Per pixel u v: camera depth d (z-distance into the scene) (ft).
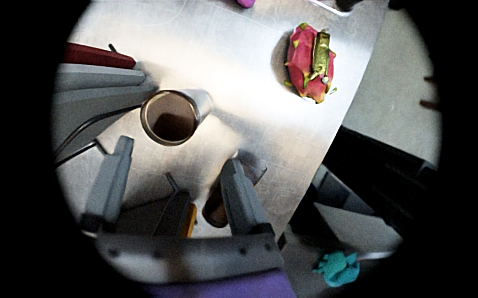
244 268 0.255
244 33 0.946
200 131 1.047
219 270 0.235
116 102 0.640
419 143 4.606
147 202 1.121
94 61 0.596
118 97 0.603
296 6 0.937
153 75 0.949
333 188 3.946
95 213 0.232
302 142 1.128
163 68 0.946
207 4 0.893
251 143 1.095
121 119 0.984
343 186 3.684
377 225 2.271
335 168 2.505
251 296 0.218
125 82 0.772
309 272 1.447
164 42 0.916
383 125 4.310
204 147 1.072
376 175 1.821
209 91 0.999
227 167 0.557
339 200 3.632
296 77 0.848
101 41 0.873
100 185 0.274
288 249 1.336
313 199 3.683
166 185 1.105
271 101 1.047
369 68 3.923
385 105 4.186
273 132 1.093
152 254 0.210
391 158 1.717
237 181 0.479
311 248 1.363
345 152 2.428
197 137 1.053
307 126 1.106
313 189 3.691
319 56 0.726
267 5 0.922
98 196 0.257
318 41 0.721
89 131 0.739
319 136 1.130
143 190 1.099
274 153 1.126
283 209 1.234
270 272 0.268
